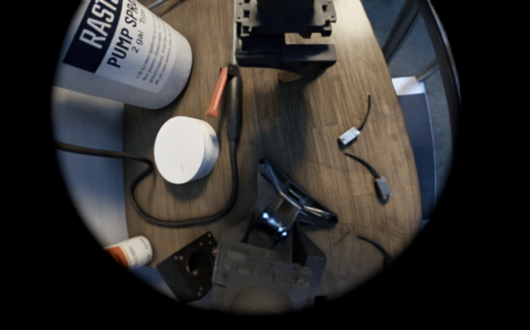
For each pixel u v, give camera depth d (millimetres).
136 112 448
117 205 425
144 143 418
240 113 312
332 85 283
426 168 698
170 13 471
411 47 1010
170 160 319
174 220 349
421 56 979
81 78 227
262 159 304
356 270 221
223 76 310
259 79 333
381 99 253
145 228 375
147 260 336
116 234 395
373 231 226
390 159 236
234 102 310
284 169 288
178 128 324
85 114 401
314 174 270
